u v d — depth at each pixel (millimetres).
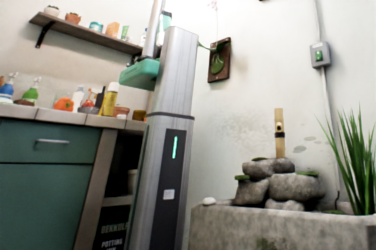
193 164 1563
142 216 993
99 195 1256
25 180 1077
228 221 877
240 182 1171
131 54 2091
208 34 1940
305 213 755
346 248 656
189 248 931
